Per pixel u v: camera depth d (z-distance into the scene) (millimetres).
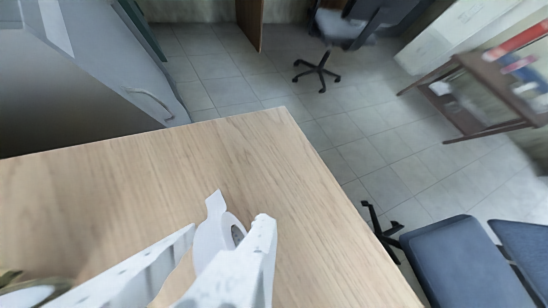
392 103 1394
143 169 121
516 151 1500
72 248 96
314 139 1062
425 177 1134
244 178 135
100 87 214
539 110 910
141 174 120
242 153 143
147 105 345
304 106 1161
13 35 138
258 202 129
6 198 99
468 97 1690
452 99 1341
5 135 237
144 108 320
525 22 1235
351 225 138
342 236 133
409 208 1004
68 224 100
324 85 1179
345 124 1176
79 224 101
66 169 111
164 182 121
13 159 107
